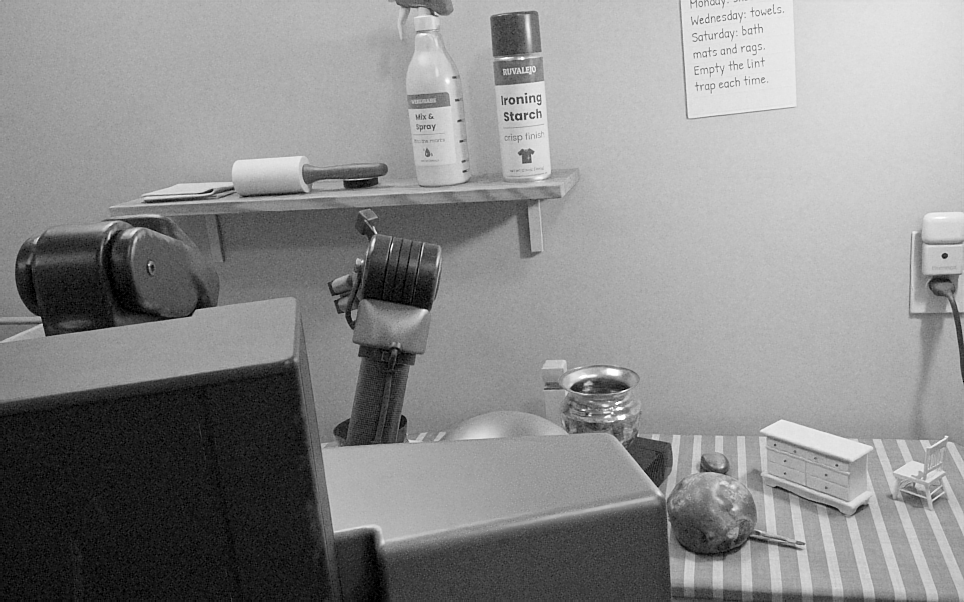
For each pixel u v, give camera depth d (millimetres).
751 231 1262
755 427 1339
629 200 1290
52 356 357
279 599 348
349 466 536
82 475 322
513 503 474
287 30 1341
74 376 329
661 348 1339
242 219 1444
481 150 1321
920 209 1204
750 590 957
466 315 1399
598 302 1342
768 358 1306
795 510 1093
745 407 1334
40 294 467
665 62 1228
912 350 1256
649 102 1247
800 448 1103
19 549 323
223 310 402
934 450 1058
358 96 1343
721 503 1009
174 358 340
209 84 1394
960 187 1185
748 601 962
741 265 1278
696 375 1338
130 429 321
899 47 1157
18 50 1455
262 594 347
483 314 1391
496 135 1310
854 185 1215
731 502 1018
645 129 1258
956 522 1037
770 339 1297
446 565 452
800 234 1248
